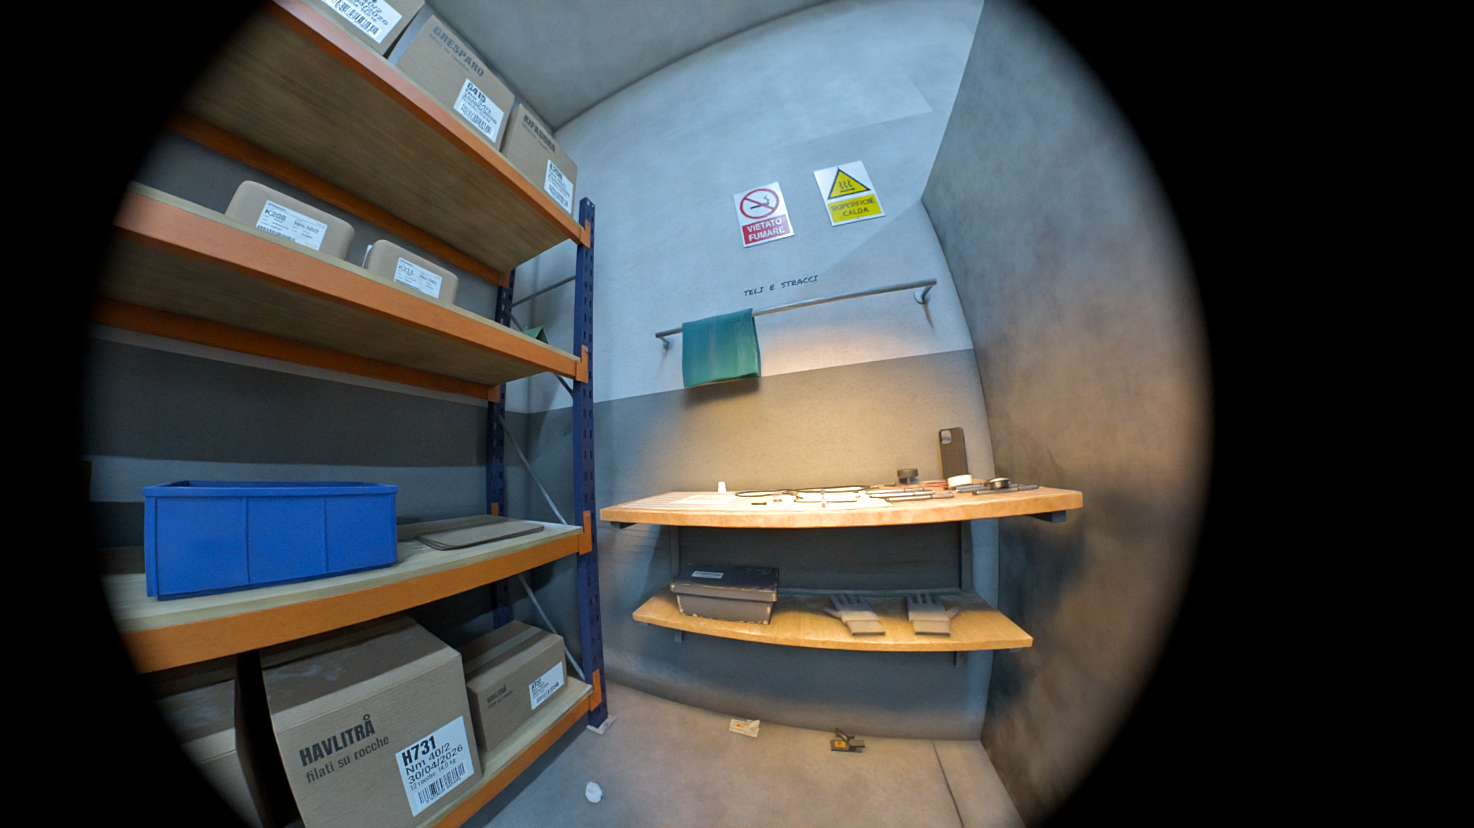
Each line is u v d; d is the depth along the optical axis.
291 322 0.563
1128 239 0.208
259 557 0.316
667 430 1.198
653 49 1.378
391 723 0.396
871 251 0.898
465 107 0.664
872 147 0.900
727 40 1.285
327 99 0.463
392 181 0.777
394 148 0.667
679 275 1.252
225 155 0.446
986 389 0.684
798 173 1.042
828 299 0.866
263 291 0.427
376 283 0.494
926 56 0.771
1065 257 0.336
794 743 0.747
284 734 0.250
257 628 0.268
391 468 0.956
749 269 1.109
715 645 1.000
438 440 1.137
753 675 0.919
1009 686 0.480
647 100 1.508
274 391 0.643
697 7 1.124
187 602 0.212
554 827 0.507
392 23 0.422
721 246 1.174
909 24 0.794
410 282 0.623
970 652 0.617
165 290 0.315
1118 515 0.274
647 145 1.446
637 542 1.202
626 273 1.389
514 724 0.684
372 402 0.916
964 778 0.445
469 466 1.252
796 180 1.044
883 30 0.858
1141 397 0.234
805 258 1.009
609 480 1.298
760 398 1.043
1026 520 0.523
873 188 0.895
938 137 0.774
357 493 0.471
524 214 1.046
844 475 0.886
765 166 1.113
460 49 0.620
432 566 0.548
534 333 0.988
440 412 1.156
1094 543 0.319
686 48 1.370
